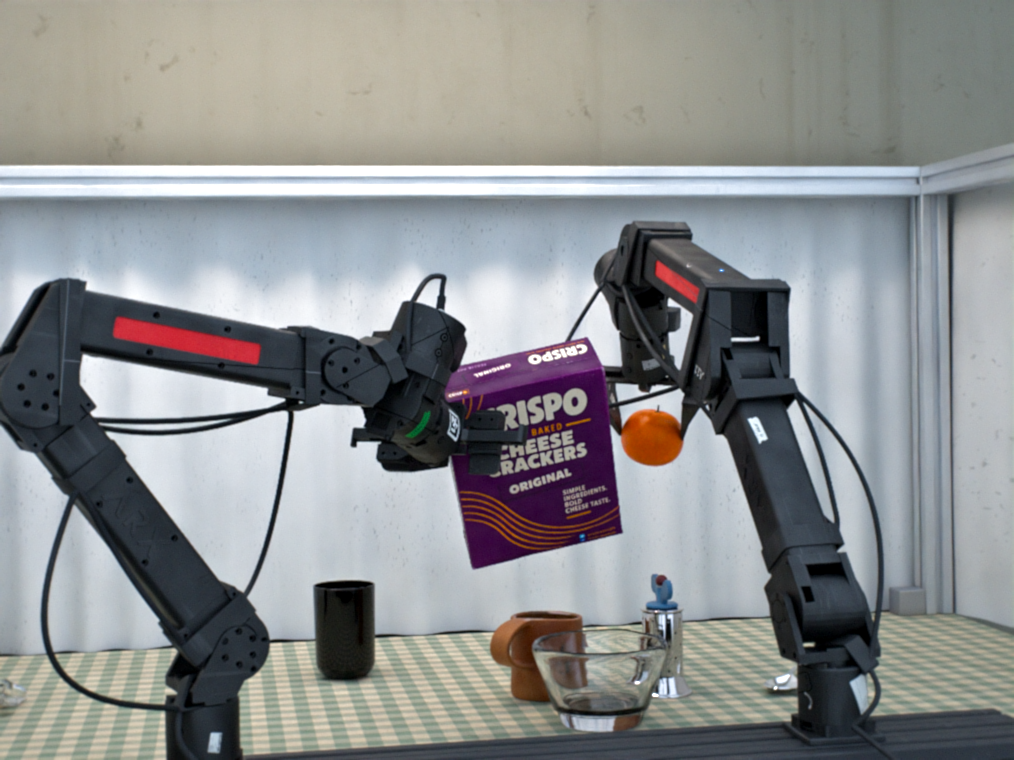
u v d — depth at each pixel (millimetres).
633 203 2221
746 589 2254
